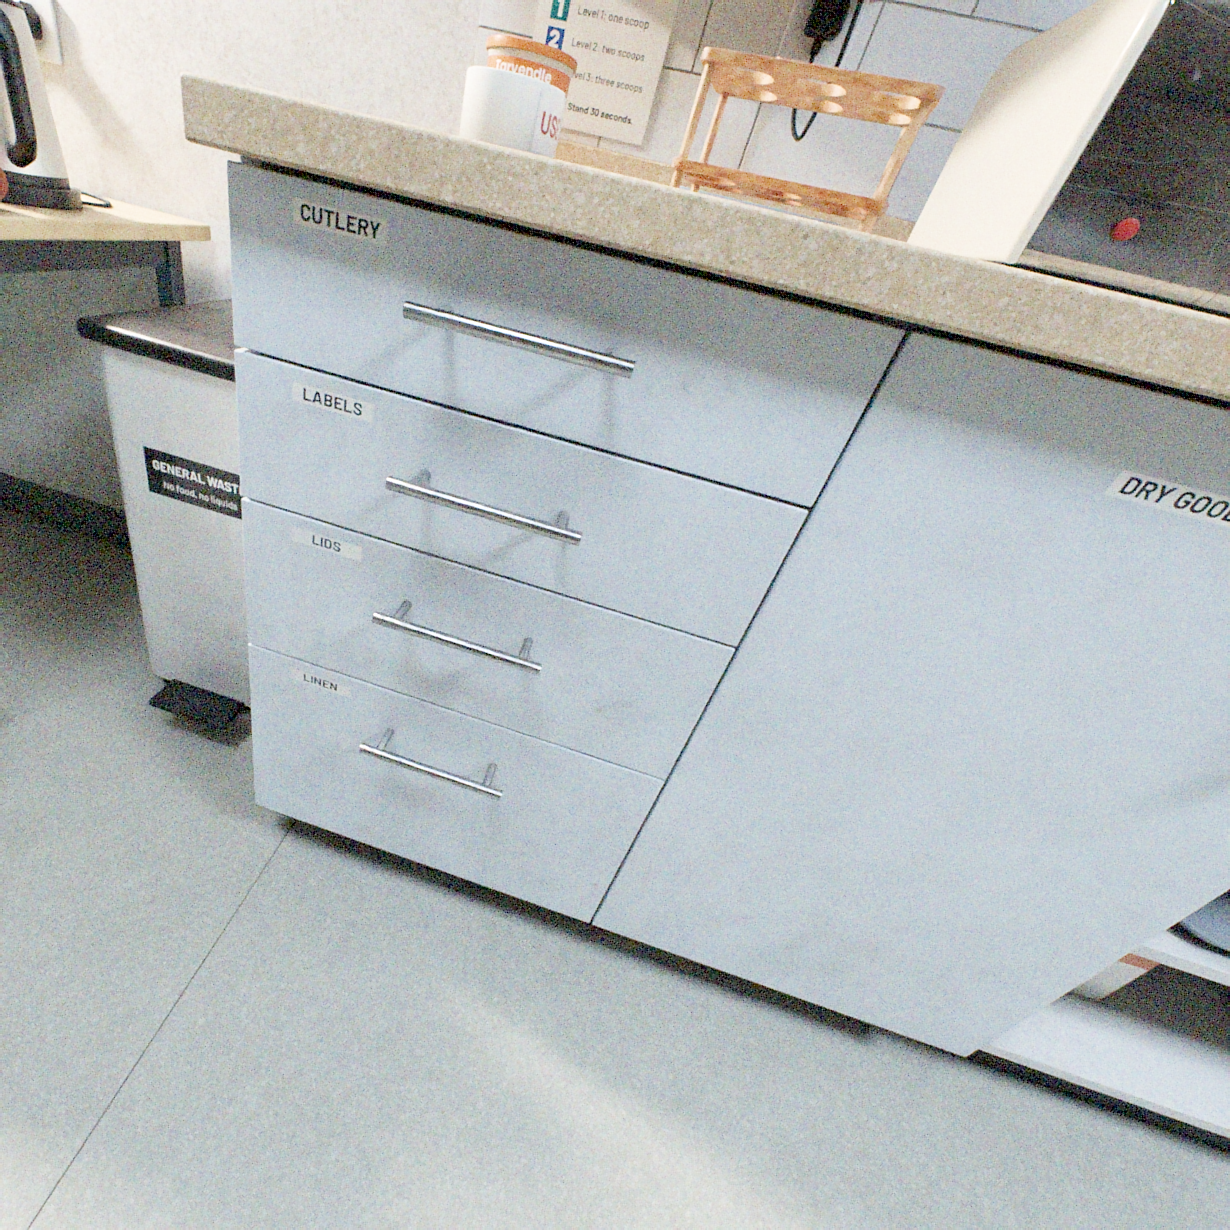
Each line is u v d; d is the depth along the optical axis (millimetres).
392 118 903
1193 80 421
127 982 741
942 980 705
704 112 813
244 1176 623
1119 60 424
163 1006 728
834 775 592
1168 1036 834
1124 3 437
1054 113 483
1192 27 409
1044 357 402
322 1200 620
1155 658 464
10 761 950
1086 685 488
